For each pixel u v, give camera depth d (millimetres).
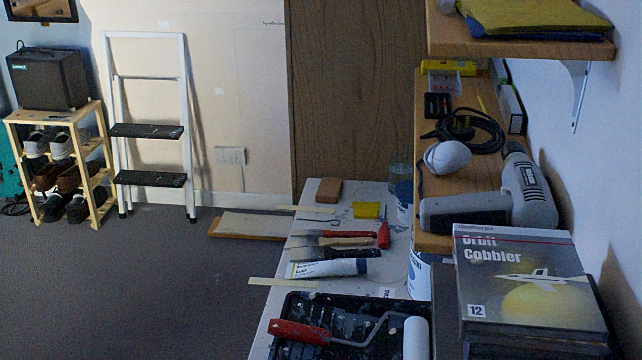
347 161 1766
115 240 2755
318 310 1218
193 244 2721
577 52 706
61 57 2530
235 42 2578
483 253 661
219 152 2821
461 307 586
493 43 716
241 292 2424
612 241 680
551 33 714
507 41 721
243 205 2975
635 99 637
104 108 2827
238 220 2842
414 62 1592
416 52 1578
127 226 2857
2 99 2879
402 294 1316
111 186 2980
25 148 2622
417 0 1512
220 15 2528
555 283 615
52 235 2797
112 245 2721
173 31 2592
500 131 1152
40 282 2494
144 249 2691
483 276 626
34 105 2639
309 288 1337
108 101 2715
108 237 2777
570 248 668
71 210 2763
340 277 1370
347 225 1558
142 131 2683
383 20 1548
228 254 2651
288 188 2908
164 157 2917
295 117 1719
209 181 2950
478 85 1435
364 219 1582
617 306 654
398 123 1684
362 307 1232
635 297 607
